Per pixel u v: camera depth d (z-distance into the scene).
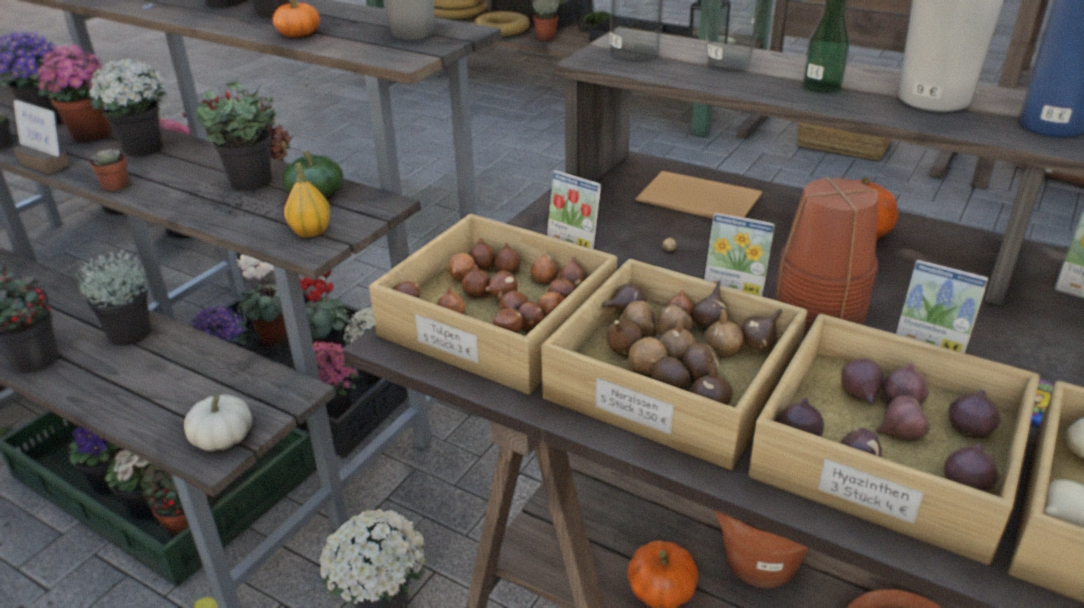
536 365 1.134
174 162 1.887
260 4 1.864
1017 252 1.237
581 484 1.681
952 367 1.068
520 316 1.149
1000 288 1.273
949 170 3.374
